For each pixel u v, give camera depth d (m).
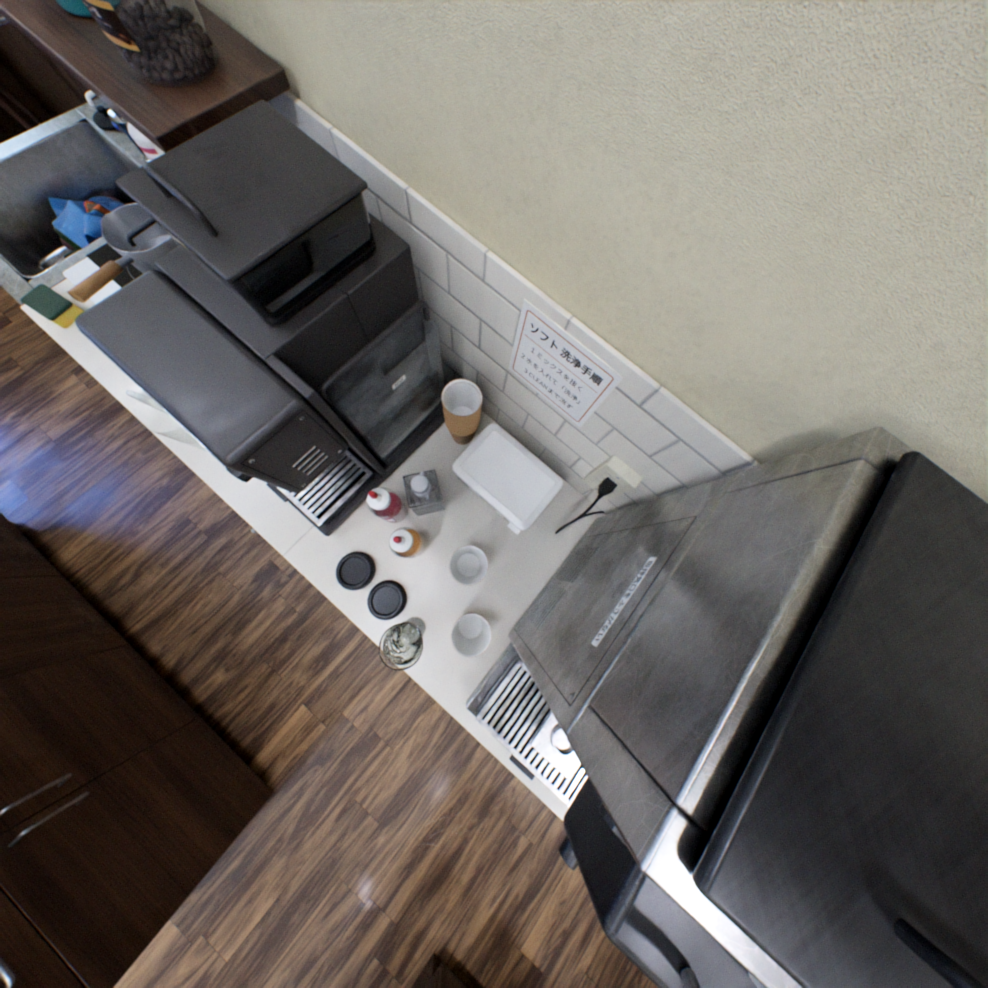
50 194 0.947
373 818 1.345
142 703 1.185
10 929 0.659
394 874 1.310
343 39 0.343
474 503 0.770
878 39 0.159
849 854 0.167
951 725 0.187
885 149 0.180
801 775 0.173
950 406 0.240
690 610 0.274
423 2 0.271
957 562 0.211
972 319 0.203
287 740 1.377
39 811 0.812
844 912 0.161
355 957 1.243
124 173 1.024
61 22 0.392
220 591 1.479
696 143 0.227
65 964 0.674
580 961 1.305
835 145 0.189
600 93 0.240
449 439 0.800
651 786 0.194
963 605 0.204
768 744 0.177
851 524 0.223
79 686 1.086
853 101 0.175
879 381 0.257
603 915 0.257
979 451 0.248
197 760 1.164
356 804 1.350
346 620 1.502
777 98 0.191
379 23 0.307
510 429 0.793
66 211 0.914
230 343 0.379
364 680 1.455
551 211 0.331
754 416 0.351
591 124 0.257
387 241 0.432
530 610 0.677
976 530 0.218
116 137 0.905
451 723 1.449
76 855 0.795
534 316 0.442
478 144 0.330
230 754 1.266
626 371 0.409
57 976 0.655
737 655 0.208
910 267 0.204
